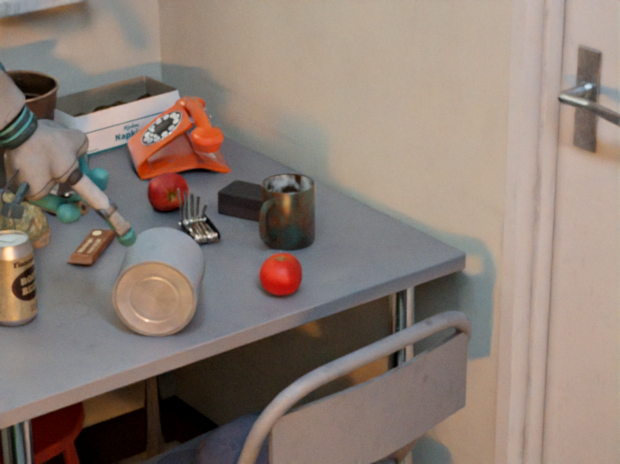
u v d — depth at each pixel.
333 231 2.750
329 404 2.266
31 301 2.450
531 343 2.697
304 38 2.926
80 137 2.306
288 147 3.043
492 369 2.744
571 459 2.737
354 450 2.320
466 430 2.836
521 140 2.551
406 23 2.703
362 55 2.811
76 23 3.175
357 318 3.004
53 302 2.525
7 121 2.255
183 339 2.417
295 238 2.674
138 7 3.245
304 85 2.960
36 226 2.688
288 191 2.725
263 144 3.104
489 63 2.573
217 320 2.470
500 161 2.607
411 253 2.673
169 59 3.287
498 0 2.524
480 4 2.557
